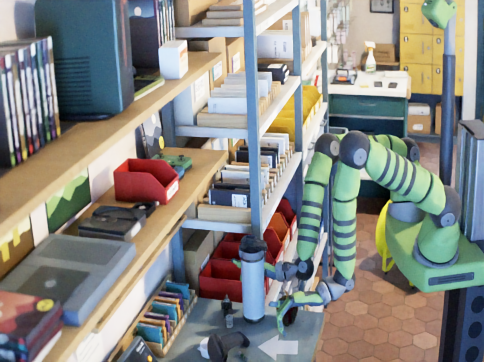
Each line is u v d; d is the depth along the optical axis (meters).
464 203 2.330
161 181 1.925
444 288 2.141
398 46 6.816
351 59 6.615
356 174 1.944
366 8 6.809
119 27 1.452
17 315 1.197
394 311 3.978
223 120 2.280
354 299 4.144
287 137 2.884
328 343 3.745
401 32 6.405
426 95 6.845
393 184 1.978
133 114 1.522
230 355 2.074
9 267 1.470
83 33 1.451
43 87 1.340
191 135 2.322
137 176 1.826
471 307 2.338
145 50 1.941
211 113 2.312
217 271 2.620
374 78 5.056
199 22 2.302
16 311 1.210
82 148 1.326
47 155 1.302
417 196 2.005
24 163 1.269
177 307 2.216
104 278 1.409
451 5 2.102
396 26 6.760
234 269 2.592
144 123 2.125
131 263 1.530
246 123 2.257
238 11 2.181
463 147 2.313
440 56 6.342
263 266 2.187
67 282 1.389
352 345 3.706
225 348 1.983
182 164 2.027
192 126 2.325
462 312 2.364
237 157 2.751
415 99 6.898
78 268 1.455
